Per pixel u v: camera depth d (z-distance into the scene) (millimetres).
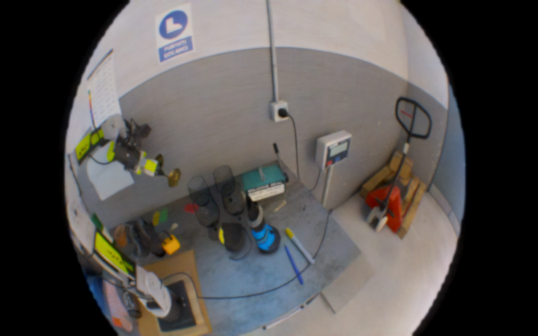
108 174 333
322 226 504
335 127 936
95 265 458
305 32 539
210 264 434
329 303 827
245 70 542
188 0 279
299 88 686
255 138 721
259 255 452
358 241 1240
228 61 495
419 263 771
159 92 428
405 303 567
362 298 834
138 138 326
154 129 482
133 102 383
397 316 522
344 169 1251
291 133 801
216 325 289
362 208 1517
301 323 818
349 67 739
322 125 874
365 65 781
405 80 1179
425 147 1272
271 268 417
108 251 131
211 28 395
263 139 743
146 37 281
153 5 202
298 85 675
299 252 445
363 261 999
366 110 1016
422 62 740
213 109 567
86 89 158
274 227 490
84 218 84
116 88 305
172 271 404
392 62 895
